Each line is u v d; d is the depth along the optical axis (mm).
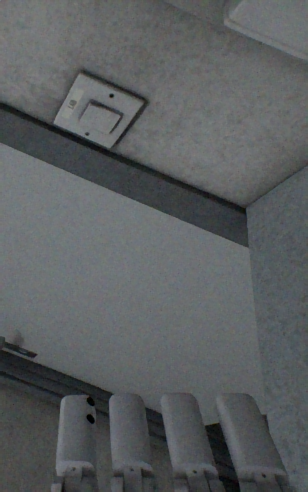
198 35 456
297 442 419
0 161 762
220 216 633
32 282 1077
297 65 460
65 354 1384
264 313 510
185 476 156
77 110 550
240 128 528
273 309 500
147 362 1269
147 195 634
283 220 541
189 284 914
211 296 928
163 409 174
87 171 626
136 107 527
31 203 833
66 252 936
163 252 852
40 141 602
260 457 152
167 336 1117
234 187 601
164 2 440
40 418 1550
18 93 564
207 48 464
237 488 1654
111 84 521
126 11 454
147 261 888
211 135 544
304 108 493
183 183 614
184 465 154
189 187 613
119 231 834
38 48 508
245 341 1035
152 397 1469
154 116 542
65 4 463
